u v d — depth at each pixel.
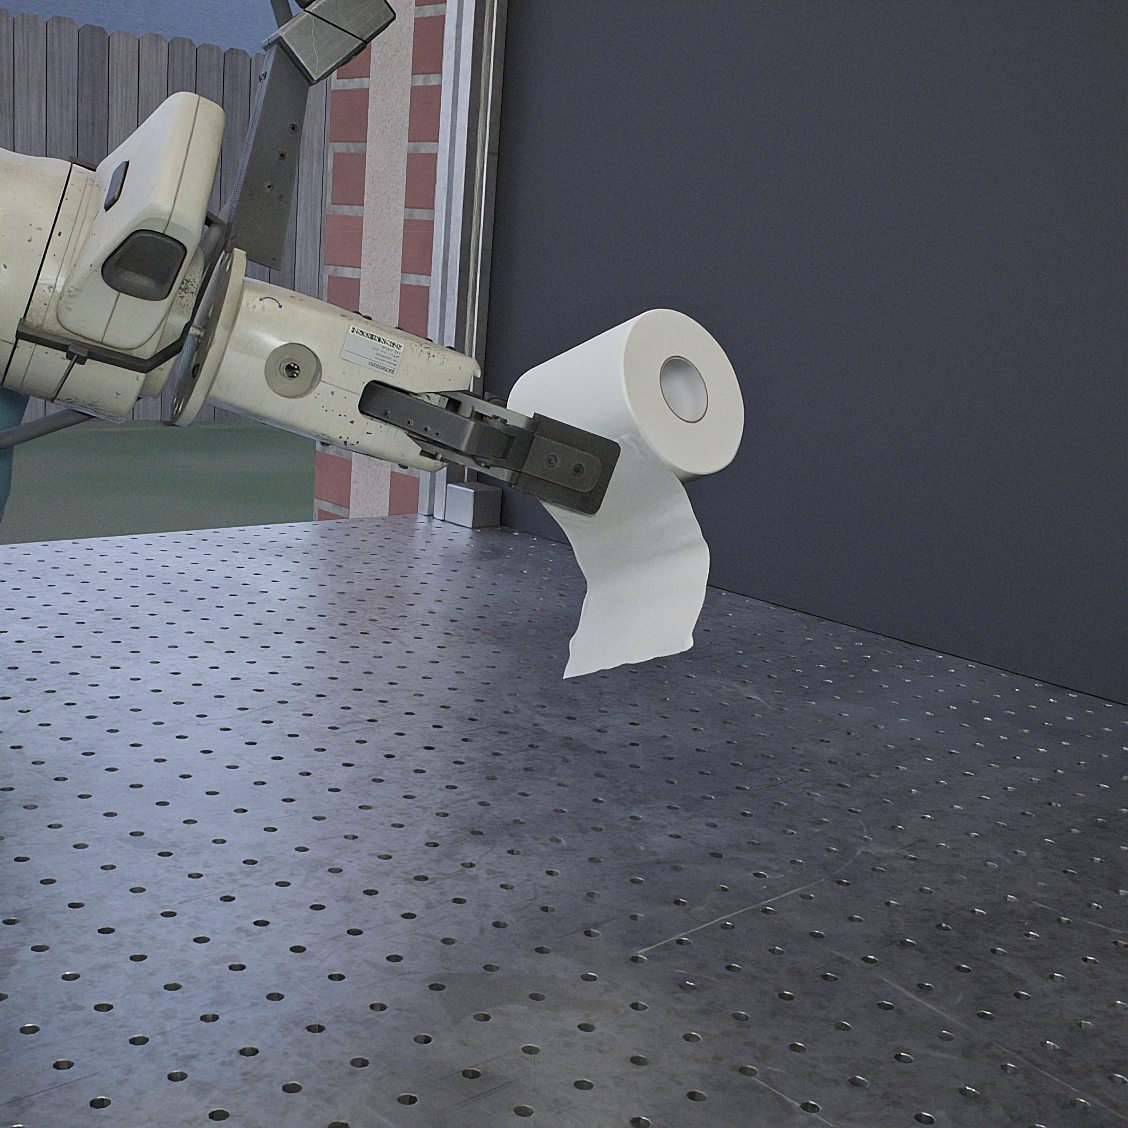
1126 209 0.918
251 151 0.564
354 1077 0.461
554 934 0.568
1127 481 0.933
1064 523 0.967
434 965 0.536
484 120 1.338
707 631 1.060
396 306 1.604
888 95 1.039
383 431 0.566
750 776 0.761
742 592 1.178
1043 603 0.983
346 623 0.999
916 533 1.052
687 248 1.190
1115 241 0.925
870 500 1.079
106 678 0.840
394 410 0.562
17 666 0.850
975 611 1.022
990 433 1.002
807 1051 0.497
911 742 0.837
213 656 0.899
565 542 1.328
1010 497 0.995
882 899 0.623
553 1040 0.492
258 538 1.252
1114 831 0.723
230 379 0.550
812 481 1.117
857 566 1.092
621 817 0.692
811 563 1.124
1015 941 0.593
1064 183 0.947
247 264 7.408
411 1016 0.500
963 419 1.016
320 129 7.528
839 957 0.567
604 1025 0.504
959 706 0.915
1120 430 0.933
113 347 0.534
